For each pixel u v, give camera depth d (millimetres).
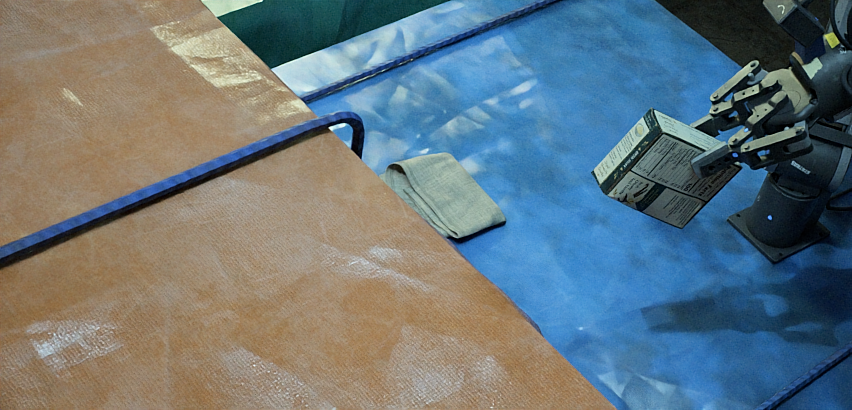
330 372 868
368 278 929
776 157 1255
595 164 1687
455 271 945
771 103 1273
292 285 913
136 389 837
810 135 1542
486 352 899
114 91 1019
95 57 1042
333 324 896
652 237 1613
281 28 1915
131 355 854
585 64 1822
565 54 1831
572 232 1598
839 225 1678
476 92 1748
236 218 948
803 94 1270
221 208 952
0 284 877
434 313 917
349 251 943
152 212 940
